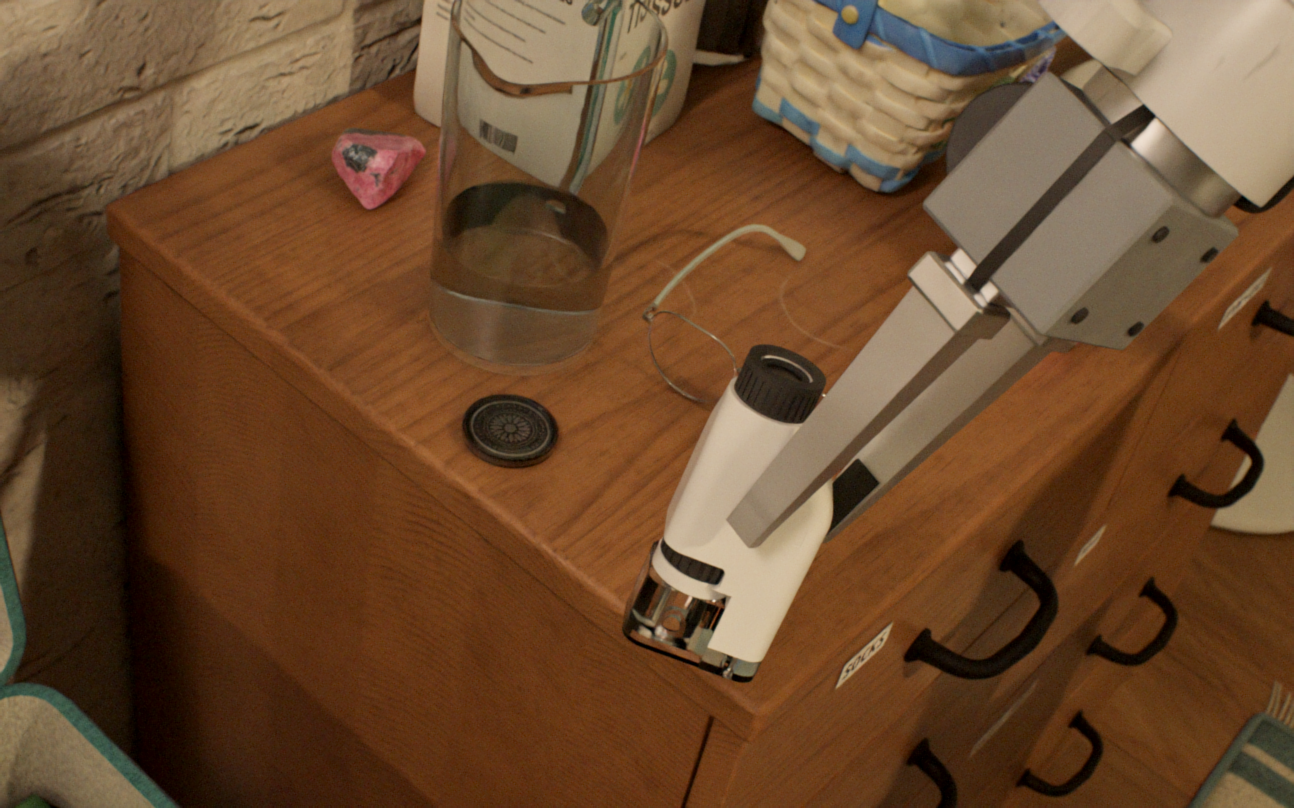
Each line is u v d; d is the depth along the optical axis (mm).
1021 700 1305
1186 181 535
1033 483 884
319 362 840
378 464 854
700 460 615
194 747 1155
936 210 558
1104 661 1566
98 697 1171
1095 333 572
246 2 921
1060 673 1390
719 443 608
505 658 855
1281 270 1182
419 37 1054
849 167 1020
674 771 805
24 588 1047
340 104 1002
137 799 840
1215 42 515
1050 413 908
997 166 548
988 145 549
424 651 903
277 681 1029
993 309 549
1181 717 1882
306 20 966
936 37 928
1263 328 1254
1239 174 528
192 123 942
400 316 875
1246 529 2110
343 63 1013
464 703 899
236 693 1074
